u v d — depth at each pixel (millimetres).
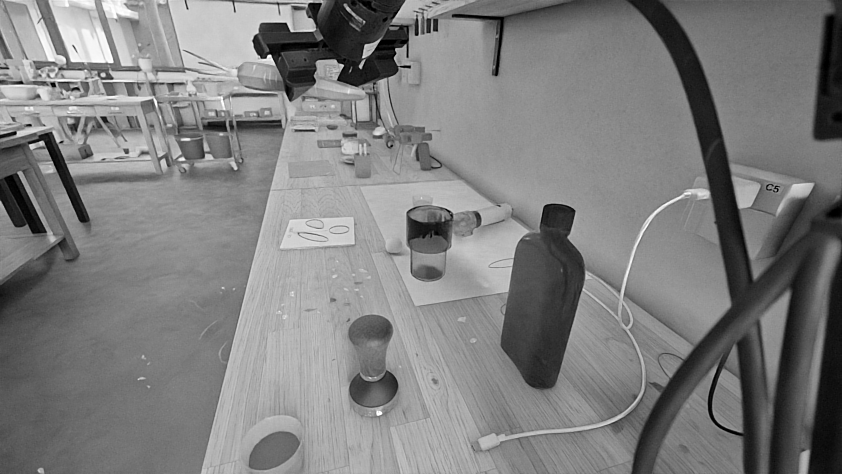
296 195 1022
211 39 6433
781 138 385
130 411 1293
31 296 1896
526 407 401
